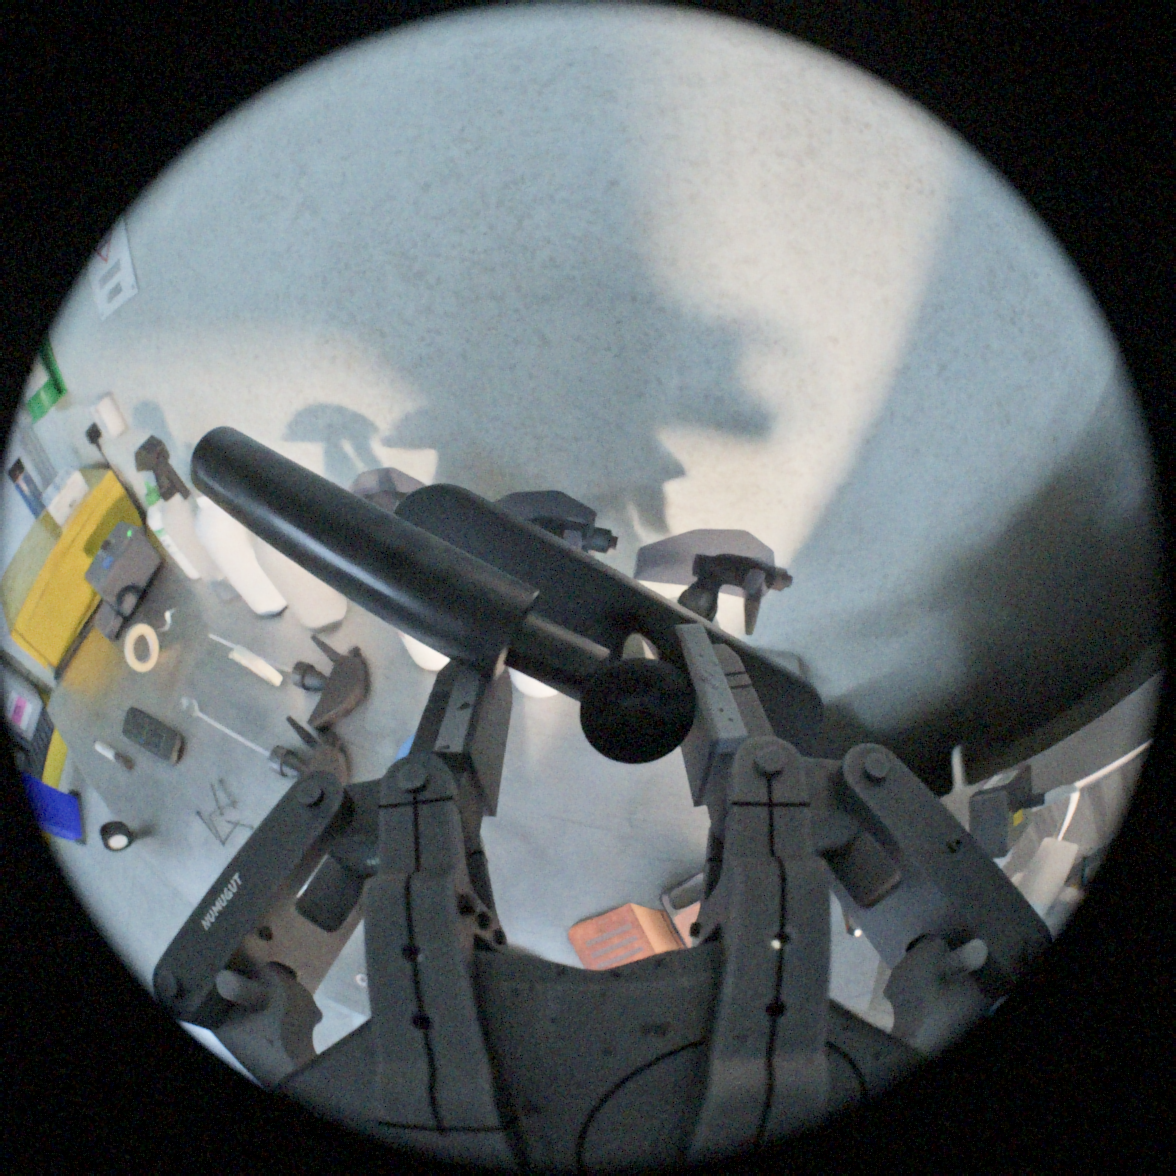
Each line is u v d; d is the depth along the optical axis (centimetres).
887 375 21.6
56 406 32.2
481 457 36.7
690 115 11.5
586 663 8.0
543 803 39.6
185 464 44.5
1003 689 48.2
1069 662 36.9
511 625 7.5
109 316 19.7
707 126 11.9
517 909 32.6
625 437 32.3
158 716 36.9
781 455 29.9
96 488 42.8
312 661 46.2
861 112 7.1
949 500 27.2
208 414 35.7
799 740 13.7
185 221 14.0
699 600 30.7
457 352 28.3
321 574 7.7
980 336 15.5
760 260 18.6
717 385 26.8
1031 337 12.7
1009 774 14.9
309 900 5.1
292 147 11.9
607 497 37.8
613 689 7.4
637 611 13.5
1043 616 32.4
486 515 13.4
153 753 32.1
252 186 13.8
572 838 37.5
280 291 23.3
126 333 23.1
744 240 17.8
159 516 39.9
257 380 31.5
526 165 15.9
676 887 33.5
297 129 10.6
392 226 19.5
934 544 31.5
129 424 37.7
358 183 16.2
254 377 31.1
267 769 37.1
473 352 28.2
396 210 18.5
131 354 26.2
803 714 13.6
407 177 16.3
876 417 24.5
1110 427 11.6
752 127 11.1
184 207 12.5
